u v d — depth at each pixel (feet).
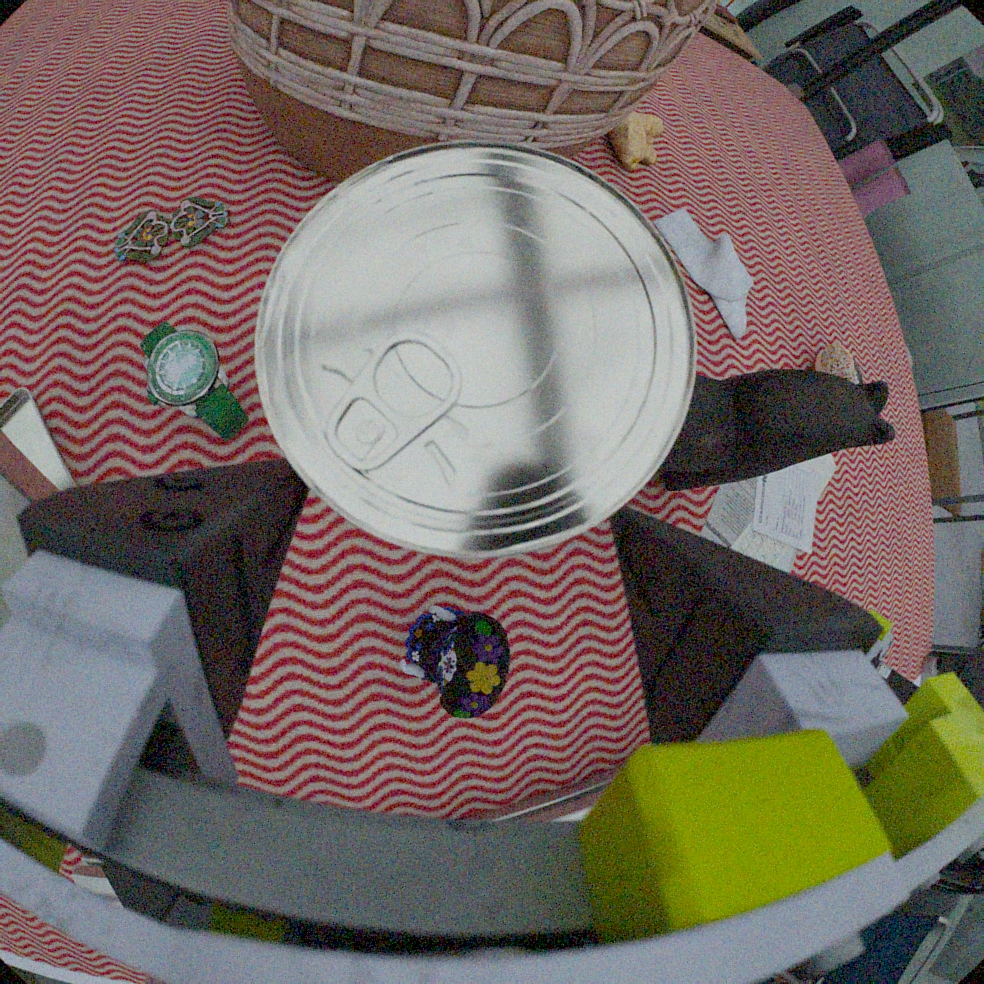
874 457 1.826
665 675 0.240
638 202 1.394
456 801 1.022
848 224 2.094
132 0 0.750
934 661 1.959
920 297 3.260
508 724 1.087
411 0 0.450
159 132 0.859
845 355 1.491
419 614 1.038
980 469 9.442
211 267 0.921
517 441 0.255
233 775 0.186
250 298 0.954
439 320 0.251
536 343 0.254
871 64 2.472
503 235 0.252
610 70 0.639
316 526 0.977
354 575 0.996
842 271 1.929
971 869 0.473
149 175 0.855
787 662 0.166
